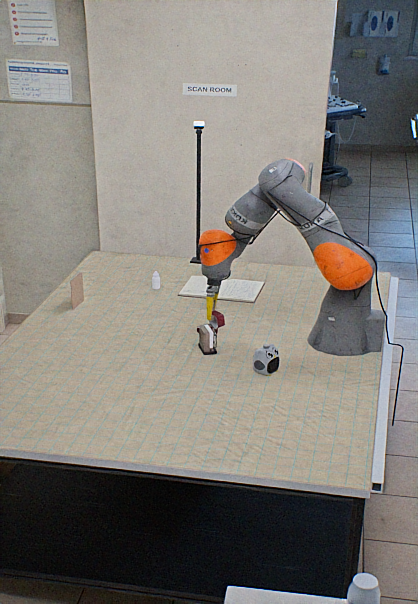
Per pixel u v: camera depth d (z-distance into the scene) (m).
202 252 3.310
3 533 3.122
